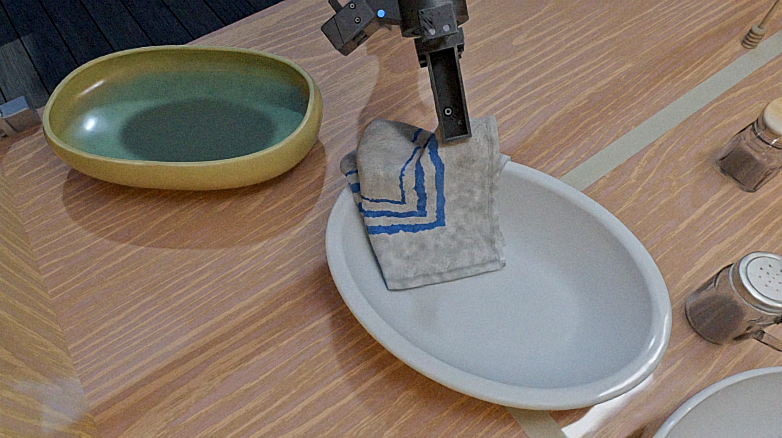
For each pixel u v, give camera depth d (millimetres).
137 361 461
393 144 445
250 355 460
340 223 445
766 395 388
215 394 443
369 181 438
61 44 2030
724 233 509
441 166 427
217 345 466
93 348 469
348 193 461
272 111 584
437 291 471
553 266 476
